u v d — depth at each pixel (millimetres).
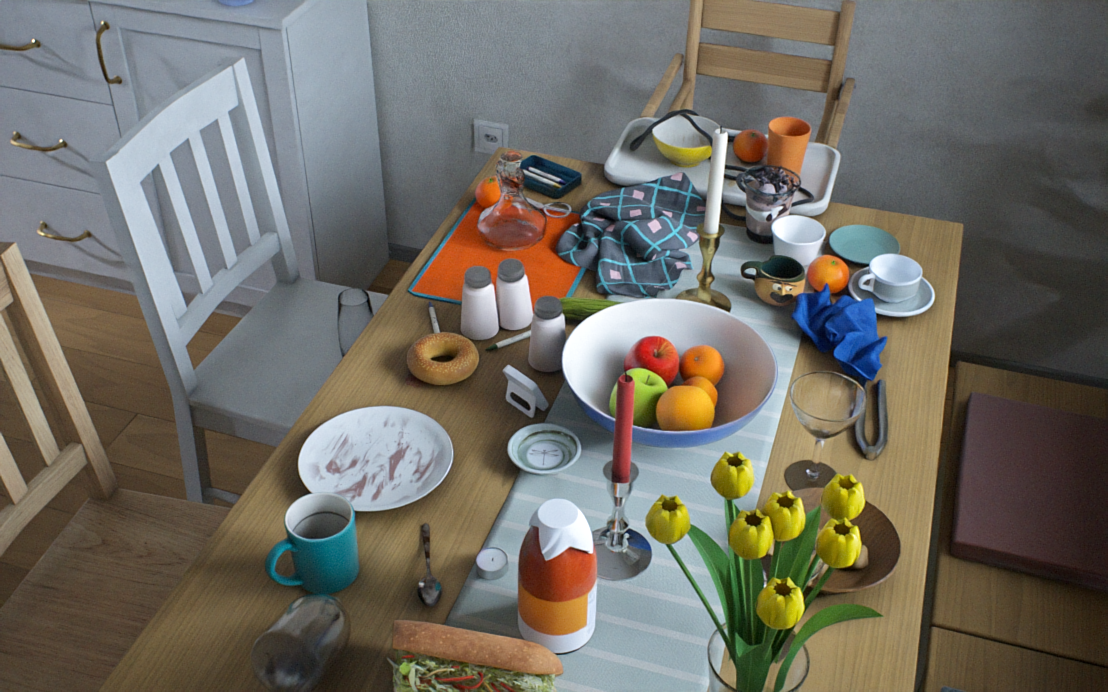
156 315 2069
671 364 1675
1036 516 1915
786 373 1778
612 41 2765
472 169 3088
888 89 2637
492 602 1436
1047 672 1724
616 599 1443
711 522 1543
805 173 2207
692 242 2021
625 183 2171
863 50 2603
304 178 2755
